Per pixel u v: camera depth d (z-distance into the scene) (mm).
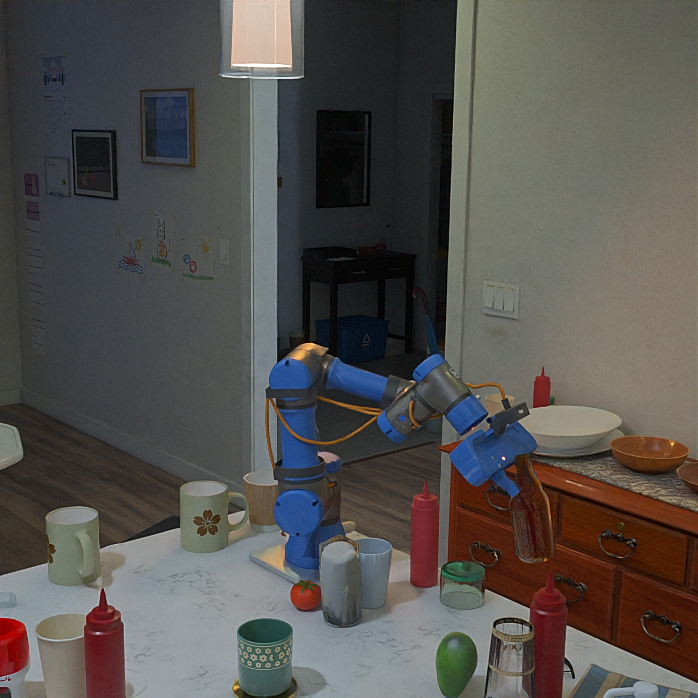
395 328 8874
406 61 8393
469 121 3635
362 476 5490
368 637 1799
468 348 3784
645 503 2739
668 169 3088
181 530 2158
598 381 3371
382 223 8633
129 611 1880
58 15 5820
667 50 3044
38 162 6233
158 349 5443
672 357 3155
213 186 4881
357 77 8207
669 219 3106
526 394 3605
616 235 3252
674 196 3084
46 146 6128
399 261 8275
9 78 6392
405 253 8416
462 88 3635
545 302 3494
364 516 4925
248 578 2026
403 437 1860
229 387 4986
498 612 1900
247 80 4560
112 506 4999
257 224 4691
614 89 3193
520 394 3625
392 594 1966
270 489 2224
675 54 3026
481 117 3605
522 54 3440
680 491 2820
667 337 3160
